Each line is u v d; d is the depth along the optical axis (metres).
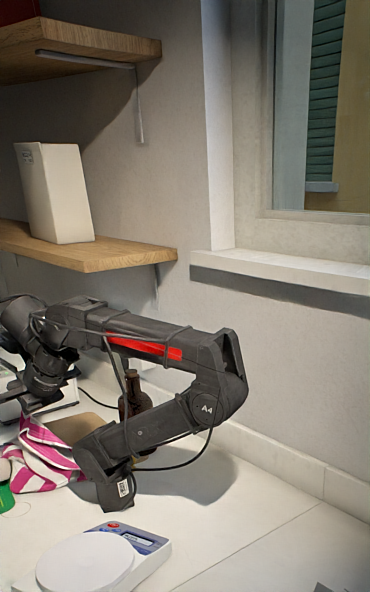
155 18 0.908
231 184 0.963
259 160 0.918
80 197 1.106
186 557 0.828
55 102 1.206
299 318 0.875
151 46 0.901
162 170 1.012
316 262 0.852
